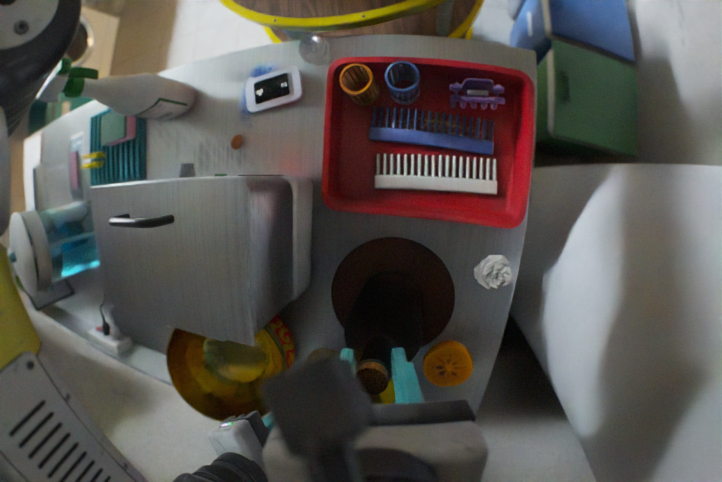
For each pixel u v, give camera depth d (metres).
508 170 0.358
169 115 0.418
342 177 0.411
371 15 0.337
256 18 0.366
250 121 0.418
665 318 0.155
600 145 0.605
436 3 0.323
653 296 0.176
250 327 0.285
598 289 0.265
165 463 0.354
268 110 0.407
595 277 0.276
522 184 0.329
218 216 0.256
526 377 0.626
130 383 0.513
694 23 0.224
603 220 0.297
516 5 0.799
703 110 0.314
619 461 0.162
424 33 0.506
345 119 0.386
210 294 0.284
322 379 0.072
